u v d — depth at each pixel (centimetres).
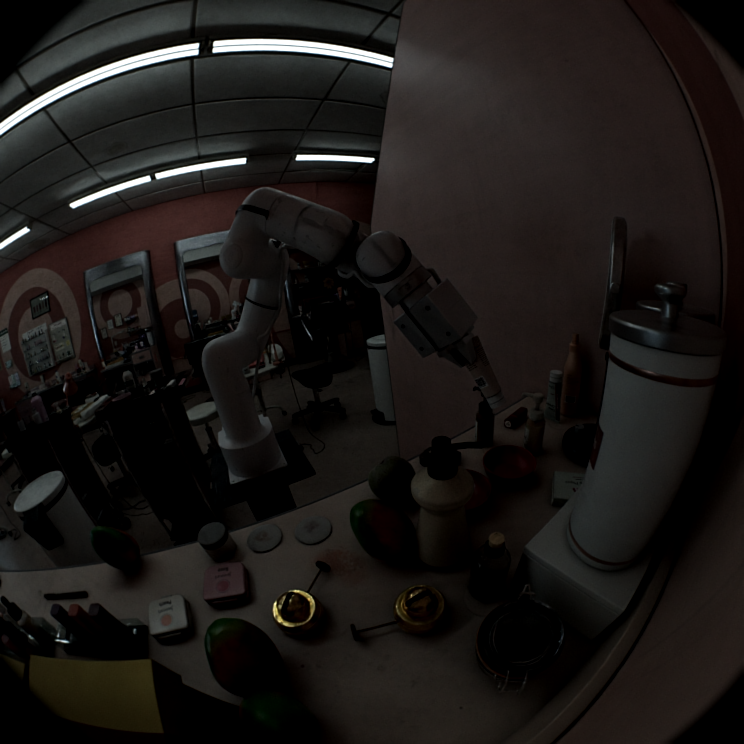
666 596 9.1
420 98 64.5
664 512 12.5
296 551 33.3
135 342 311.0
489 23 30.9
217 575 26.8
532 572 21.1
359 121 234.6
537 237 54.5
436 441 26.0
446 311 36.8
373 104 203.0
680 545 13.3
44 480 58.0
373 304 419.0
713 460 14.2
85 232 238.5
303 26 83.3
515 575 23.4
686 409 10.2
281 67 123.4
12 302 176.0
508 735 7.5
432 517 26.9
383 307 126.2
